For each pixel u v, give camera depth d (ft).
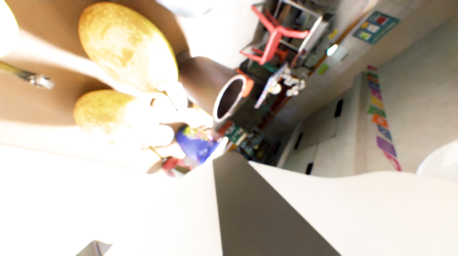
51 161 0.447
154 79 0.342
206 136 1.064
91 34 0.283
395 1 9.135
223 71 0.521
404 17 9.353
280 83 18.051
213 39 3.926
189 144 0.980
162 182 1.229
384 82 9.526
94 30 0.281
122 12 0.295
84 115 0.361
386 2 9.329
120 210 0.468
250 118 13.005
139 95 0.582
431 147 4.859
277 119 23.946
